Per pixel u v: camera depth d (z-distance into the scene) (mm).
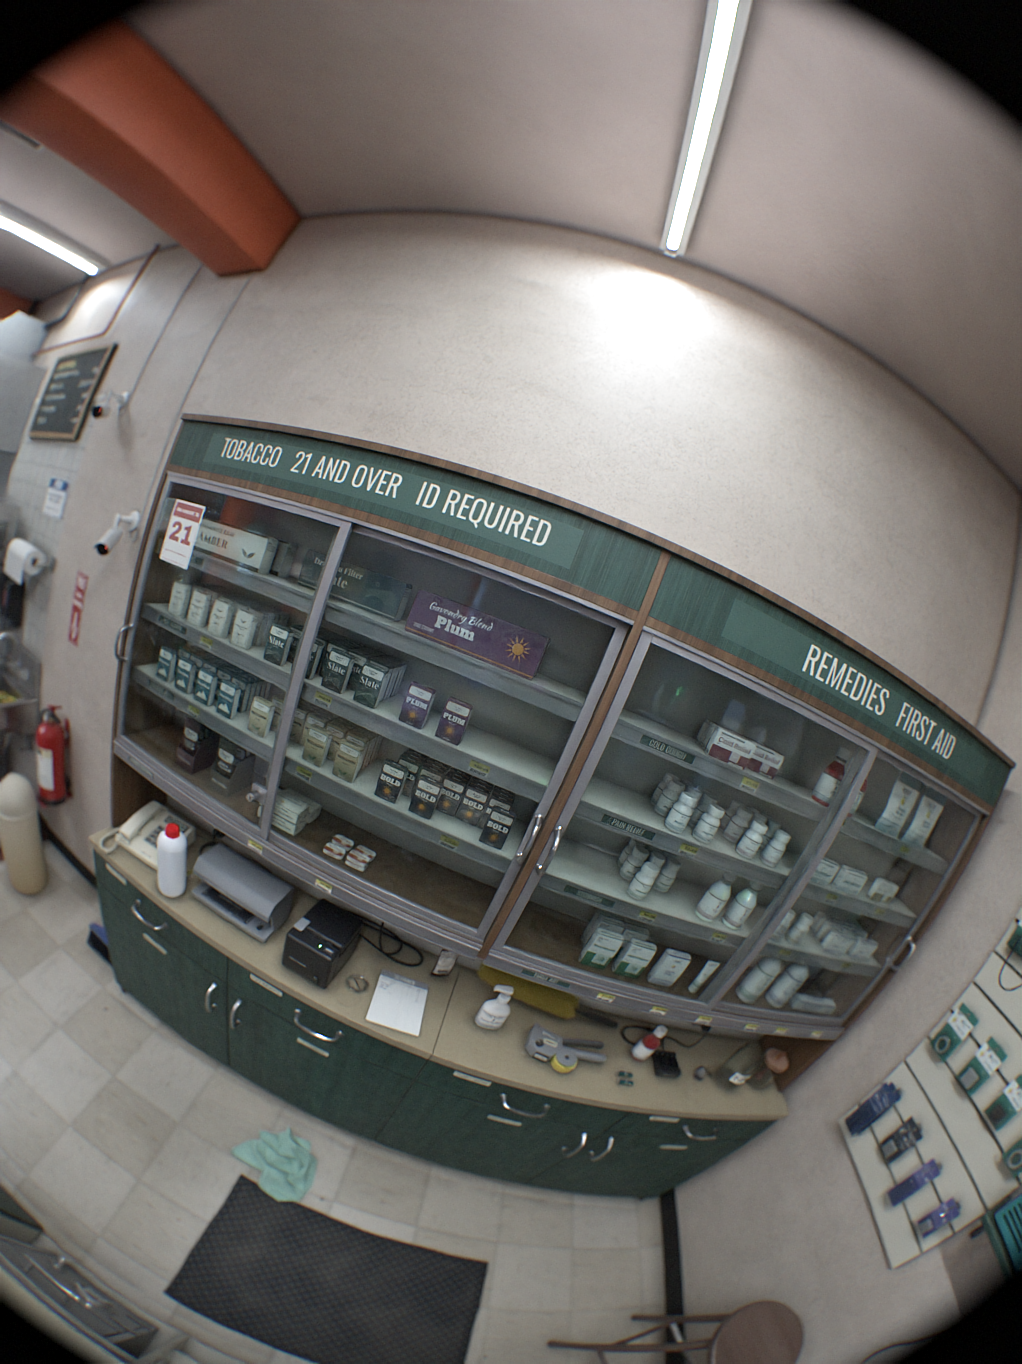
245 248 824
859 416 806
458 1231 780
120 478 1161
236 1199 626
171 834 926
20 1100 438
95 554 1225
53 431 1174
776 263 638
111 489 1174
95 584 1242
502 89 332
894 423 783
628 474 952
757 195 446
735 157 362
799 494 887
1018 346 290
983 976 498
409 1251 653
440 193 764
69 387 1129
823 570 908
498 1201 944
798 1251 334
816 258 541
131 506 1168
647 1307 430
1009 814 642
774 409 856
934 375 623
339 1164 937
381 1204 824
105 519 1195
